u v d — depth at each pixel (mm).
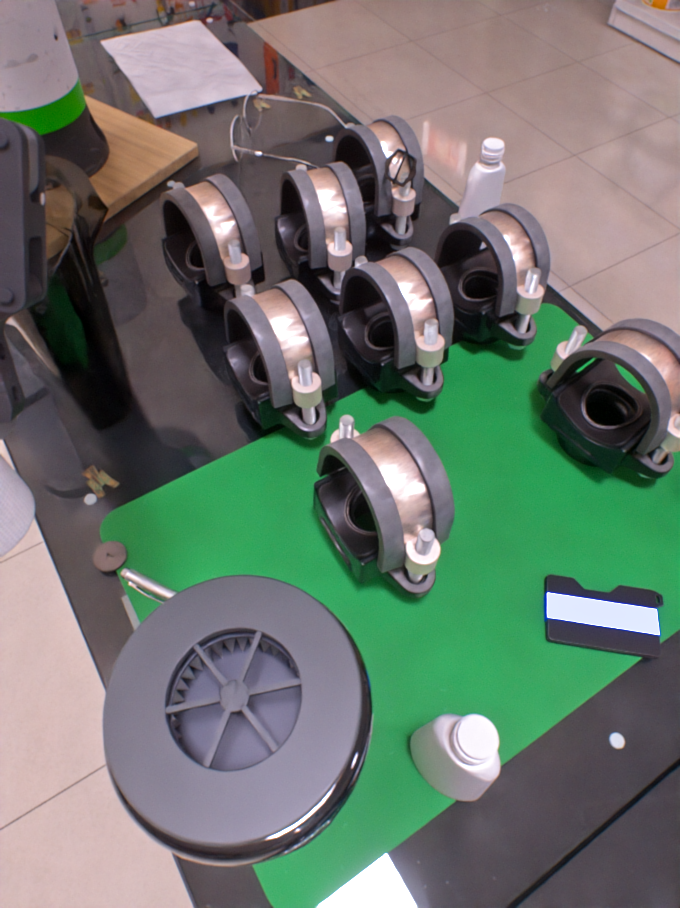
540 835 439
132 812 230
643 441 518
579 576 531
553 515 563
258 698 278
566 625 498
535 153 2701
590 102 2940
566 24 3380
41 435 617
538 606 516
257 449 596
